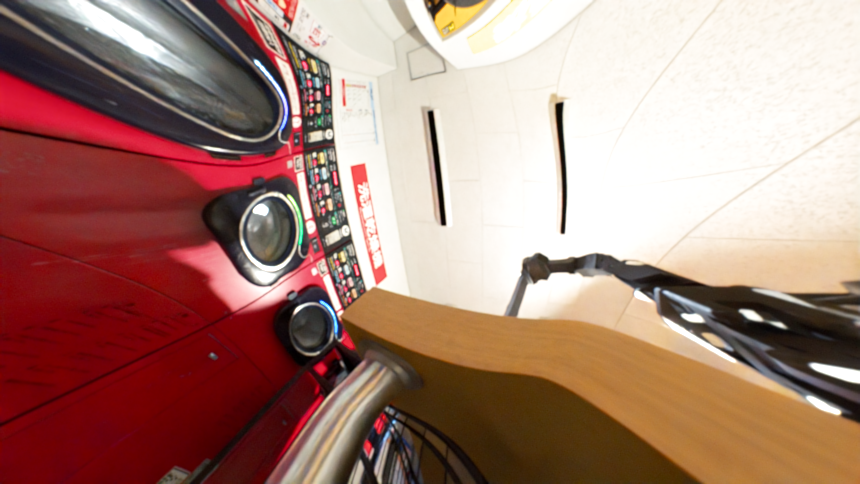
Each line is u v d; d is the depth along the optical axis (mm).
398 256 2778
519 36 1082
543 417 166
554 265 513
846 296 227
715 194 1147
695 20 1026
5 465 768
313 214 1575
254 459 1171
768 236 1169
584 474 165
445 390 242
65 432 794
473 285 2469
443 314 285
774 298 199
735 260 1228
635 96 1105
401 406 403
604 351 159
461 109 1784
